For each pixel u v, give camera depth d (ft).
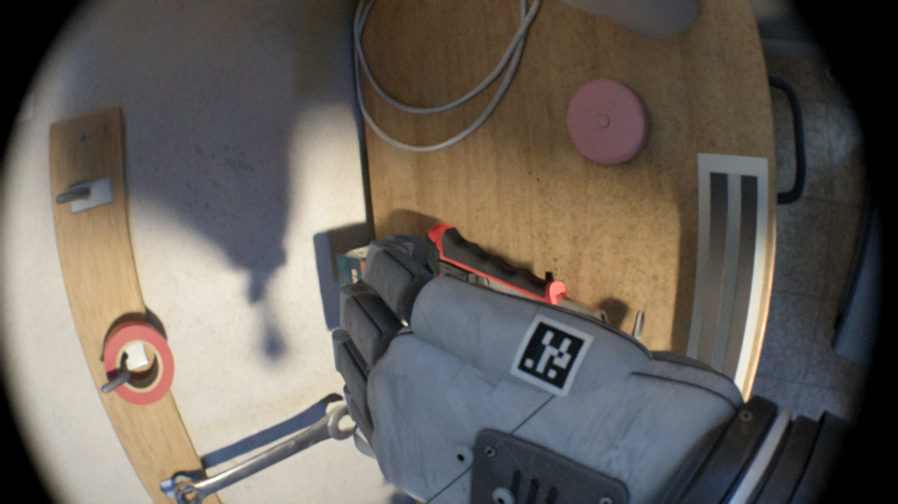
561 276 0.894
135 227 0.860
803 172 0.657
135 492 0.853
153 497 0.854
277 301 1.205
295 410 1.282
